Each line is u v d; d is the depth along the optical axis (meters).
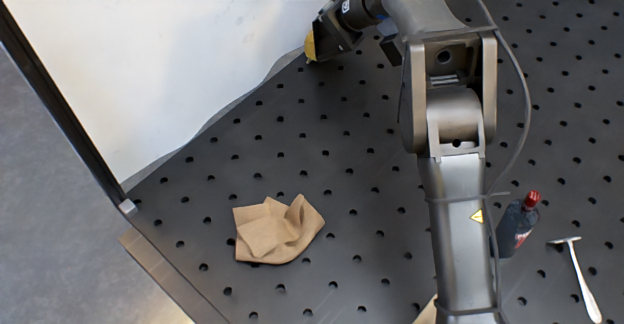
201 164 0.850
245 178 0.835
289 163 0.850
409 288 0.735
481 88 0.563
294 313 0.717
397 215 0.798
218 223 0.792
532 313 0.715
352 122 0.896
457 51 0.547
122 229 1.730
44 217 1.755
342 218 0.796
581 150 0.862
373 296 0.729
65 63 0.623
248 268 0.753
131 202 0.793
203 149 0.866
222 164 0.850
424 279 0.742
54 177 1.841
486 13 0.538
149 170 1.855
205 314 0.720
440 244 0.542
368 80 0.947
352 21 0.830
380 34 1.012
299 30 0.960
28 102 2.028
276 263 0.744
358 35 0.868
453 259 0.535
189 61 0.781
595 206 0.805
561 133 0.881
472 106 0.537
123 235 0.785
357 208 0.805
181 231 0.785
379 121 0.896
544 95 0.926
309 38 0.934
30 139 1.931
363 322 0.710
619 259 0.758
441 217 0.539
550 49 0.988
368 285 0.738
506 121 0.895
